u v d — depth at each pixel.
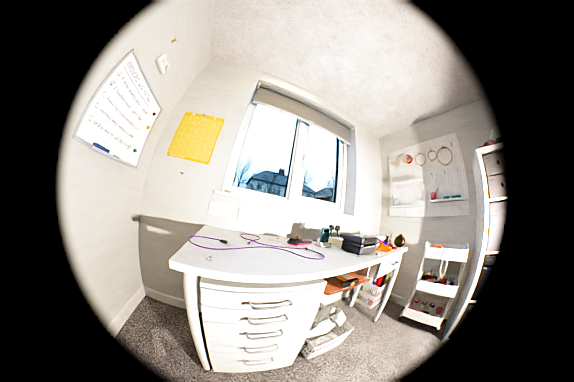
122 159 0.316
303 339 0.329
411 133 1.074
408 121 1.041
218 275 0.257
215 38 0.570
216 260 0.316
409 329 0.294
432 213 0.746
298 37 0.594
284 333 0.309
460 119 0.377
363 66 0.695
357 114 1.321
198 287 0.641
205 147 0.776
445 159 0.642
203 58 0.677
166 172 0.663
